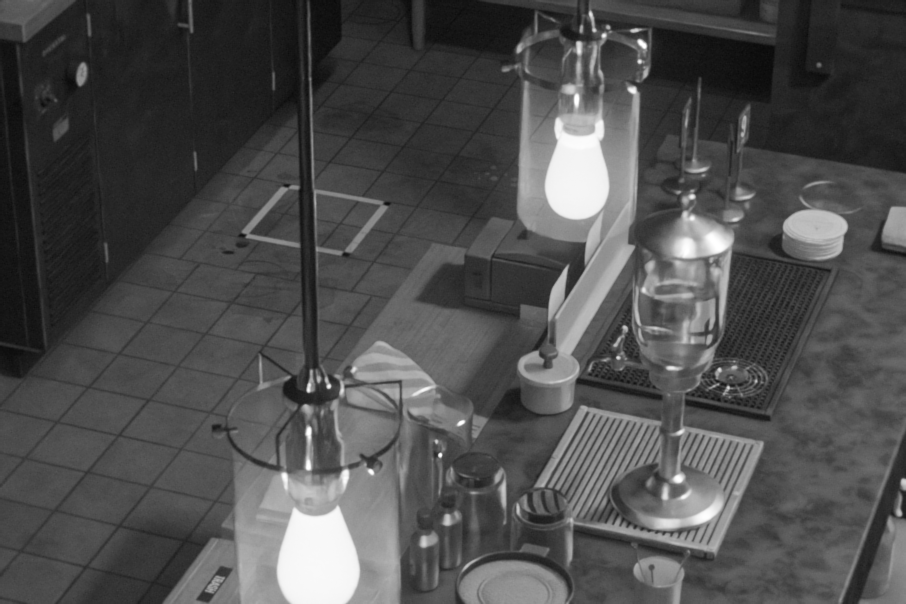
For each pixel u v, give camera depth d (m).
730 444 3.398
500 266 4.235
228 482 5.180
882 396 3.527
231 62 6.139
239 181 6.352
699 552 3.185
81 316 5.762
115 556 4.950
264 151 6.499
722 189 4.056
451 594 3.121
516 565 3.068
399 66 6.959
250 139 6.559
